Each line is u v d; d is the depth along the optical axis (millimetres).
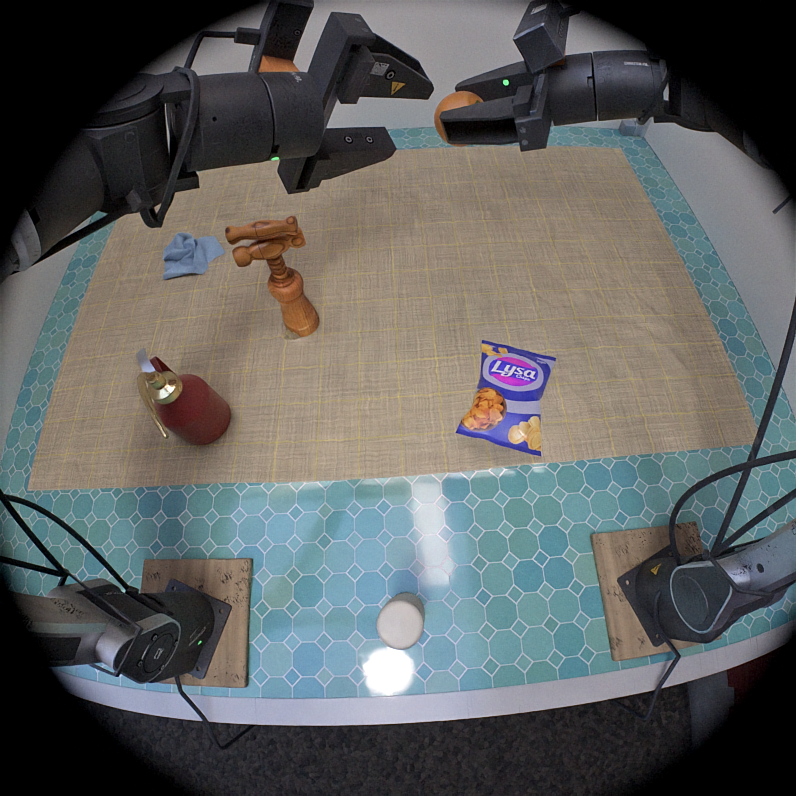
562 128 815
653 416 525
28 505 271
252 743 973
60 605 247
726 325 588
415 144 789
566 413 530
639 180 738
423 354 572
